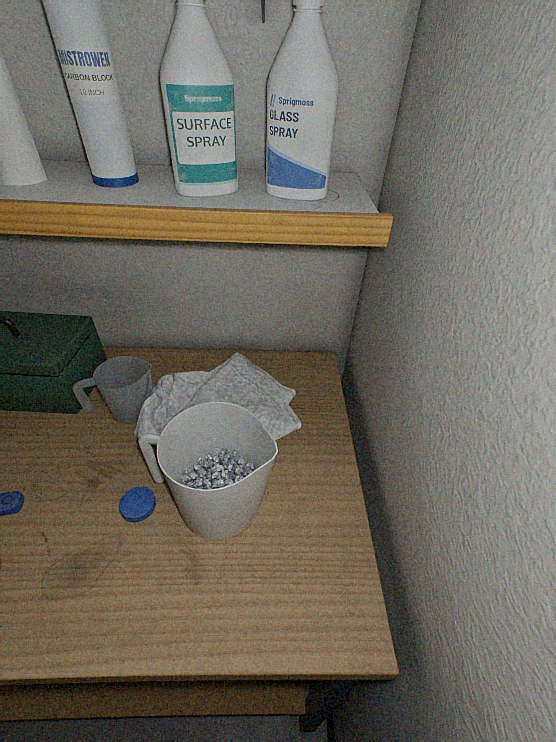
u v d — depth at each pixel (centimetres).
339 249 74.3
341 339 89.3
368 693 69.3
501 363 31.6
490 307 33.3
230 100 46.9
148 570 53.1
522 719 28.8
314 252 74.6
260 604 50.5
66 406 72.3
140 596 50.7
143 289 79.9
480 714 34.2
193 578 52.6
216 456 61.3
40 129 60.6
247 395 75.7
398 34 53.4
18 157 51.2
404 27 53.0
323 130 47.4
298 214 44.1
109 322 85.5
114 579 52.2
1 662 45.3
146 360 86.7
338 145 62.3
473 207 36.5
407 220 53.8
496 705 31.9
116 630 47.9
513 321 30.2
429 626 44.5
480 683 34.2
